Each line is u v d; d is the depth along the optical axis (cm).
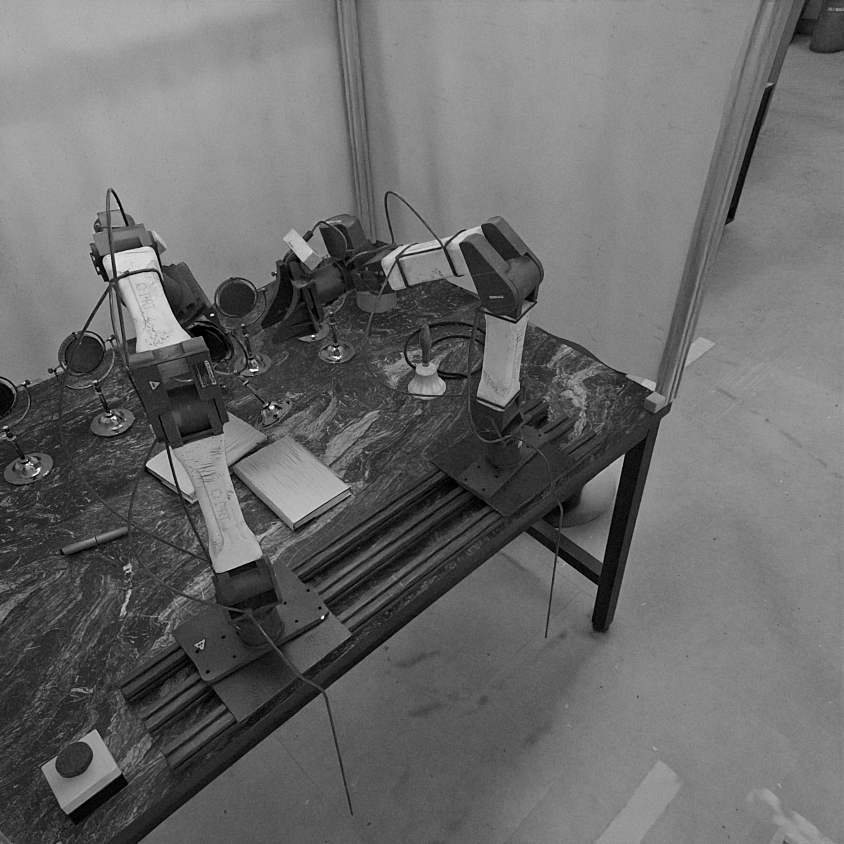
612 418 152.2
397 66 171.8
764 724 189.8
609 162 141.3
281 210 190.0
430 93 167.6
